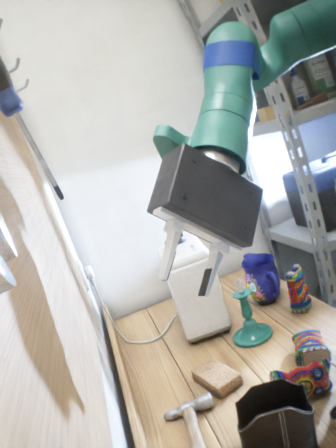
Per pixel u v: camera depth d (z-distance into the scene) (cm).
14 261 28.0
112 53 120.2
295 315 89.3
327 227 101.5
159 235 132.5
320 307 86.8
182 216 40.9
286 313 92.2
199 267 92.5
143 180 128.7
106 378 73.2
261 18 108.1
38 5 116.7
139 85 122.3
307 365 67.5
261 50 47.4
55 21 117.9
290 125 89.8
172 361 95.9
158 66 120.9
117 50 120.0
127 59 120.6
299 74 120.2
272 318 93.6
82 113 124.4
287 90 121.6
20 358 20.4
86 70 121.4
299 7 39.7
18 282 26.8
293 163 93.9
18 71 121.5
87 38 119.2
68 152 127.0
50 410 21.9
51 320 33.2
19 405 17.3
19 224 35.9
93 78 122.0
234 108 41.7
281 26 40.7
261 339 85.4
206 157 40.8
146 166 127.8
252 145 125.9
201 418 71.0
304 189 93.4
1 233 12.7
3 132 49.9
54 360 28.3
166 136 43.3
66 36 119.0
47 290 37.1
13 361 19.1
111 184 129.1
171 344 104.4
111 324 116.7
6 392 16.4
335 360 66.8
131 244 133.1
